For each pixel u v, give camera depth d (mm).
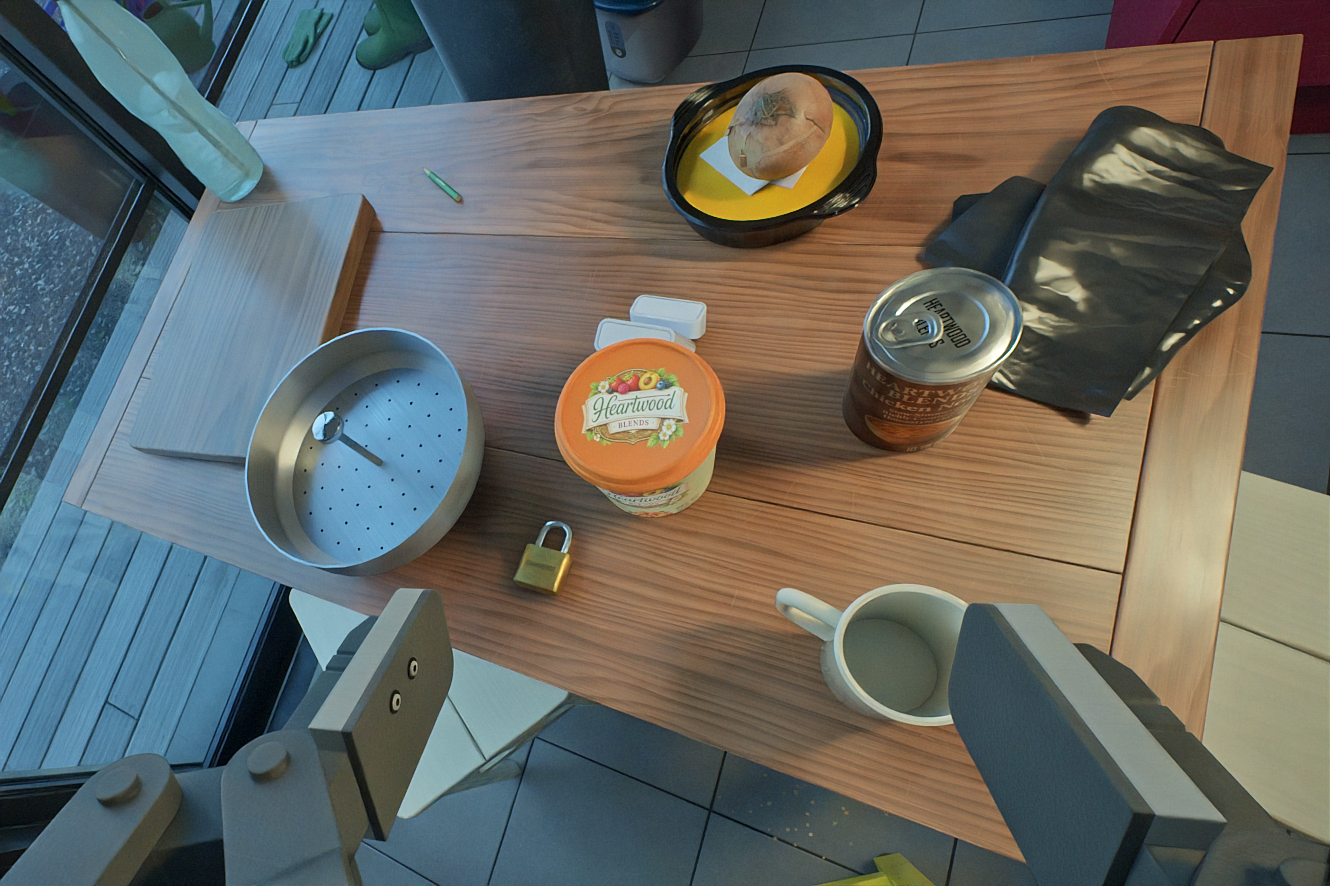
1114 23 1178
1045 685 74
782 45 1485
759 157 497
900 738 412
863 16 1425
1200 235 391
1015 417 438
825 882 1009
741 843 1068
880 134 492
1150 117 431
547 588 512
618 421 432
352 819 87
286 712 1484
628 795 1156
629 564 513
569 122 672
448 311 663
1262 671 575
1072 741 68
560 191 650
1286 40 440
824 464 478
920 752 406
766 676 452
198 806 82
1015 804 80
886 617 421
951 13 1345
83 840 73
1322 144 1033
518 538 558
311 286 719
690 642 478
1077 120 478
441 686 117
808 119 472
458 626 556
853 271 511
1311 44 886
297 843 69
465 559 572
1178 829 59
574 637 514
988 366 356
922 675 412
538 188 663
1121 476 407
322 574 629
